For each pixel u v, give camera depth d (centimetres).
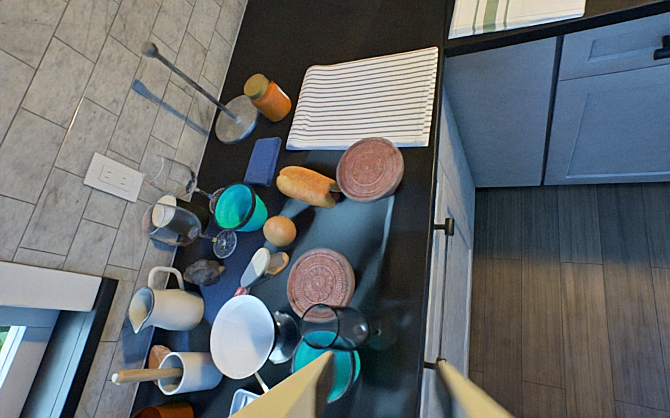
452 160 95.9
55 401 66.7
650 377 109.0
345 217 70.0
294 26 97.6
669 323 111.1
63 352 70.5
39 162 64.0
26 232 62.3
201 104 96.8
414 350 56.1
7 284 59.3
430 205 62.9
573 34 67.4
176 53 89.9
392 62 76.9
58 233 66.5
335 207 71.8
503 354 127.7
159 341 81.4
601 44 69.5
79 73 69.9
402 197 65.8
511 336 128.5
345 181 61.6
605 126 93.5
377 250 64.6
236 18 108.9
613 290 119.7
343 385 57.6
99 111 73.2
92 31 72.2
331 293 55.7
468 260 127.9
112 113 75.7
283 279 71.7
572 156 110.0
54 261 65.9
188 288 82.8
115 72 76.1
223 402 68.5
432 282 73.2
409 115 70.2
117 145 76.4
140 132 81.1
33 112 63.4
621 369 112.4
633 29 64.7
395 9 82.5
